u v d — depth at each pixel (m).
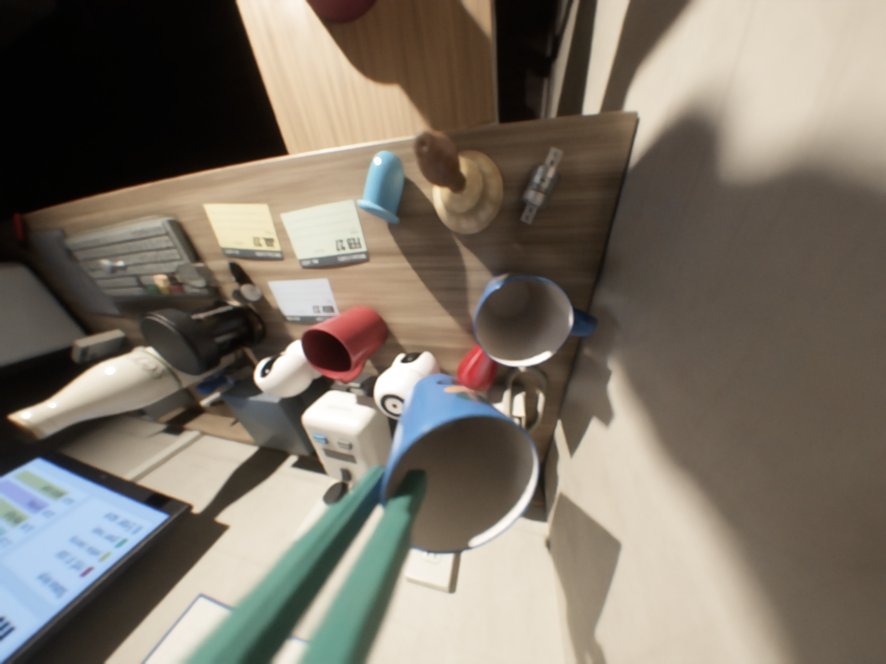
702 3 0.118
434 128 0.317
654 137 0.166
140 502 0.351
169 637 0.265
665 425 0.141
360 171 0.252
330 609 0.059
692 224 0.128
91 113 0.994
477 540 0.124
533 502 0.409
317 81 0.316
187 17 0.744
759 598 0.080
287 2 0.278
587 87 0.322
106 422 0.651
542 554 0.350
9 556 0.275
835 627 0.058
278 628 0.059
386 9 0.265
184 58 0.812
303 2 0.275
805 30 0.071
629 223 0.198
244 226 0.316
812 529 0.068
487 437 0.175
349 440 0.314
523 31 0.615
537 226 0.242
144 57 0.834
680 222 0.138
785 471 0.078
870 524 0.055
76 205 0.368
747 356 0.095
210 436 0.596
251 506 0.429
